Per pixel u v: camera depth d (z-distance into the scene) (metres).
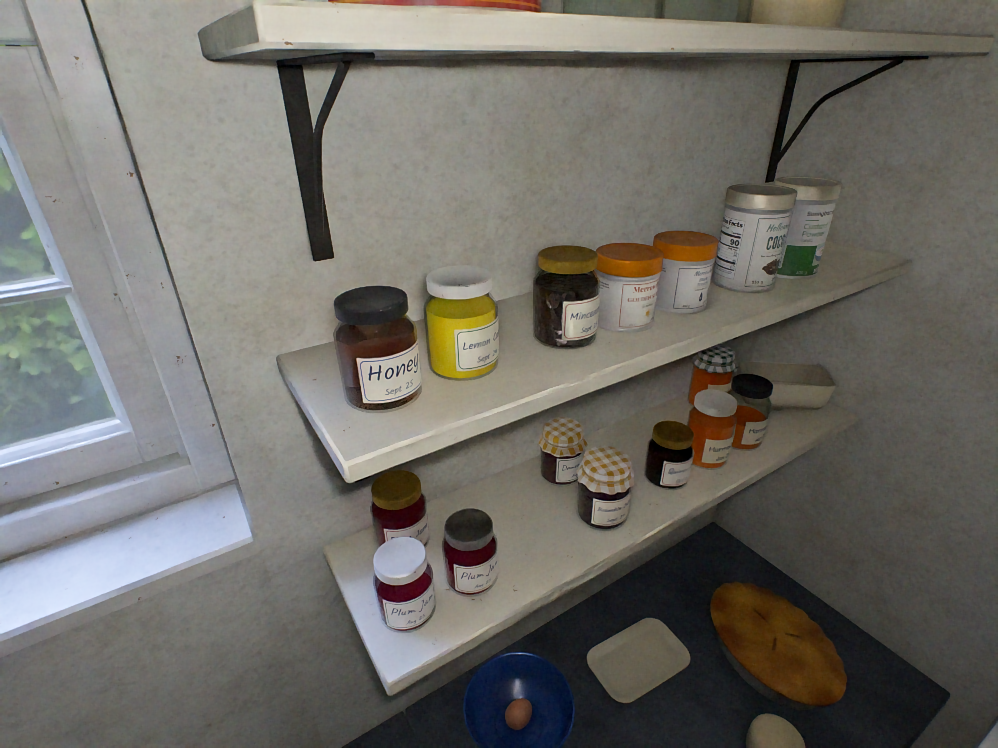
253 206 0.522
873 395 0.970
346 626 0.821
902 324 0.900
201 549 0.624
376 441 0.448
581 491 0.746
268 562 0.697
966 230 0.795
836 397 1.028
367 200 0.580
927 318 0.867
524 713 0.931
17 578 0.591
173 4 0.433
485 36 0.348
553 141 0.676
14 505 0.627
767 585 1.206
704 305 0.684
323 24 0.297
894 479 0.979
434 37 0.331
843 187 0.918
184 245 0.504
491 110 0.615
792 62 0.848
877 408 0.970
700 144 0.818
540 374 0.544
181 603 0.653
